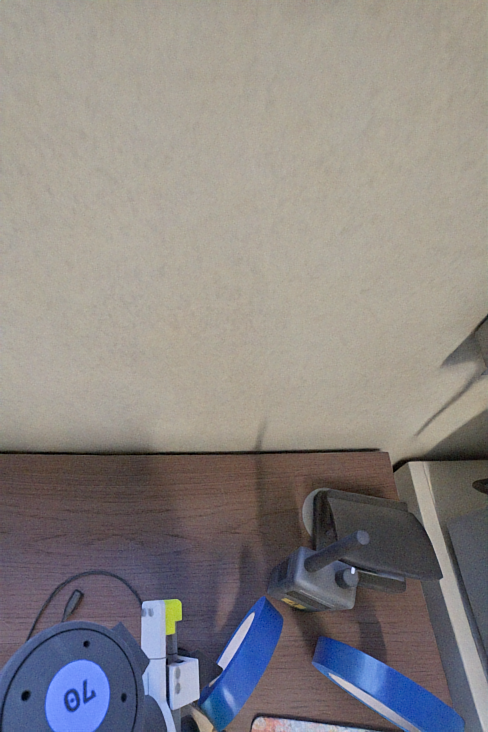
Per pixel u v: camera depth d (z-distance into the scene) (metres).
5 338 0.272
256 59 0.143
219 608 0.351
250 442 0.415
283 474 0.406
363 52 0.142
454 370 0.305
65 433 0.401
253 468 0.410
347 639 0.338
